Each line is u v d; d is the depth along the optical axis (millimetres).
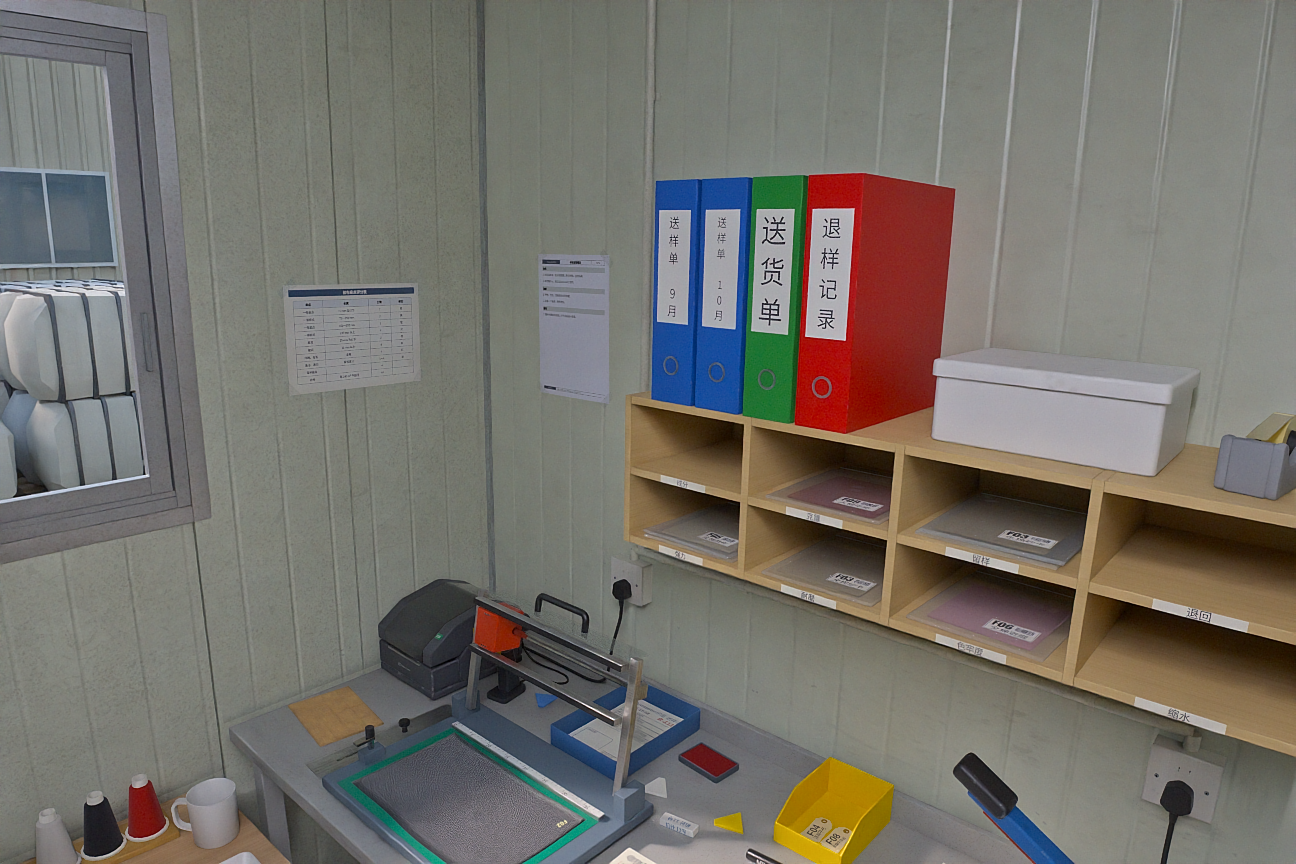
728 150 1425
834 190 1006
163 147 1364
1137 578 894
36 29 1204
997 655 963
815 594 1119
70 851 1328
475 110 1814
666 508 1395
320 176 1580
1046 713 1215
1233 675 911
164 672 1510
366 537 1788
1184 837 1112
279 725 1611
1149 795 1103
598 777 1432
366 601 1814
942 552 989
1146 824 1143
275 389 1585
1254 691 877
